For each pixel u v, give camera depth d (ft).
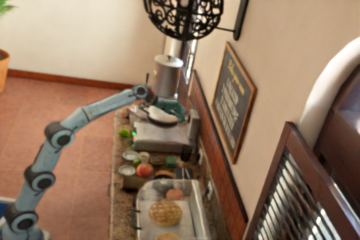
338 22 3.954
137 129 8.662
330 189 3.650
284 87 5.037
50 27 14.399
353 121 4.212
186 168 8.406
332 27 4.054
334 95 4.504
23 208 6.159
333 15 4.053
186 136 9.054
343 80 4.355
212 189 7.513
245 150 6.224
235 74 6.839
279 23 5.338
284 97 5.015
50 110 13.800
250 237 5.396
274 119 5.257
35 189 6.074
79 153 12.313
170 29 6.826
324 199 3.714
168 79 9.256
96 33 15.030
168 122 8.351
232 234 6.400
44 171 6.062
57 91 14.996
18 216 6.129
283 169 4.810
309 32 4.515
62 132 5.875
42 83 15.155
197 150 8.965
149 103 6.772
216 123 7.935
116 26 15.122
